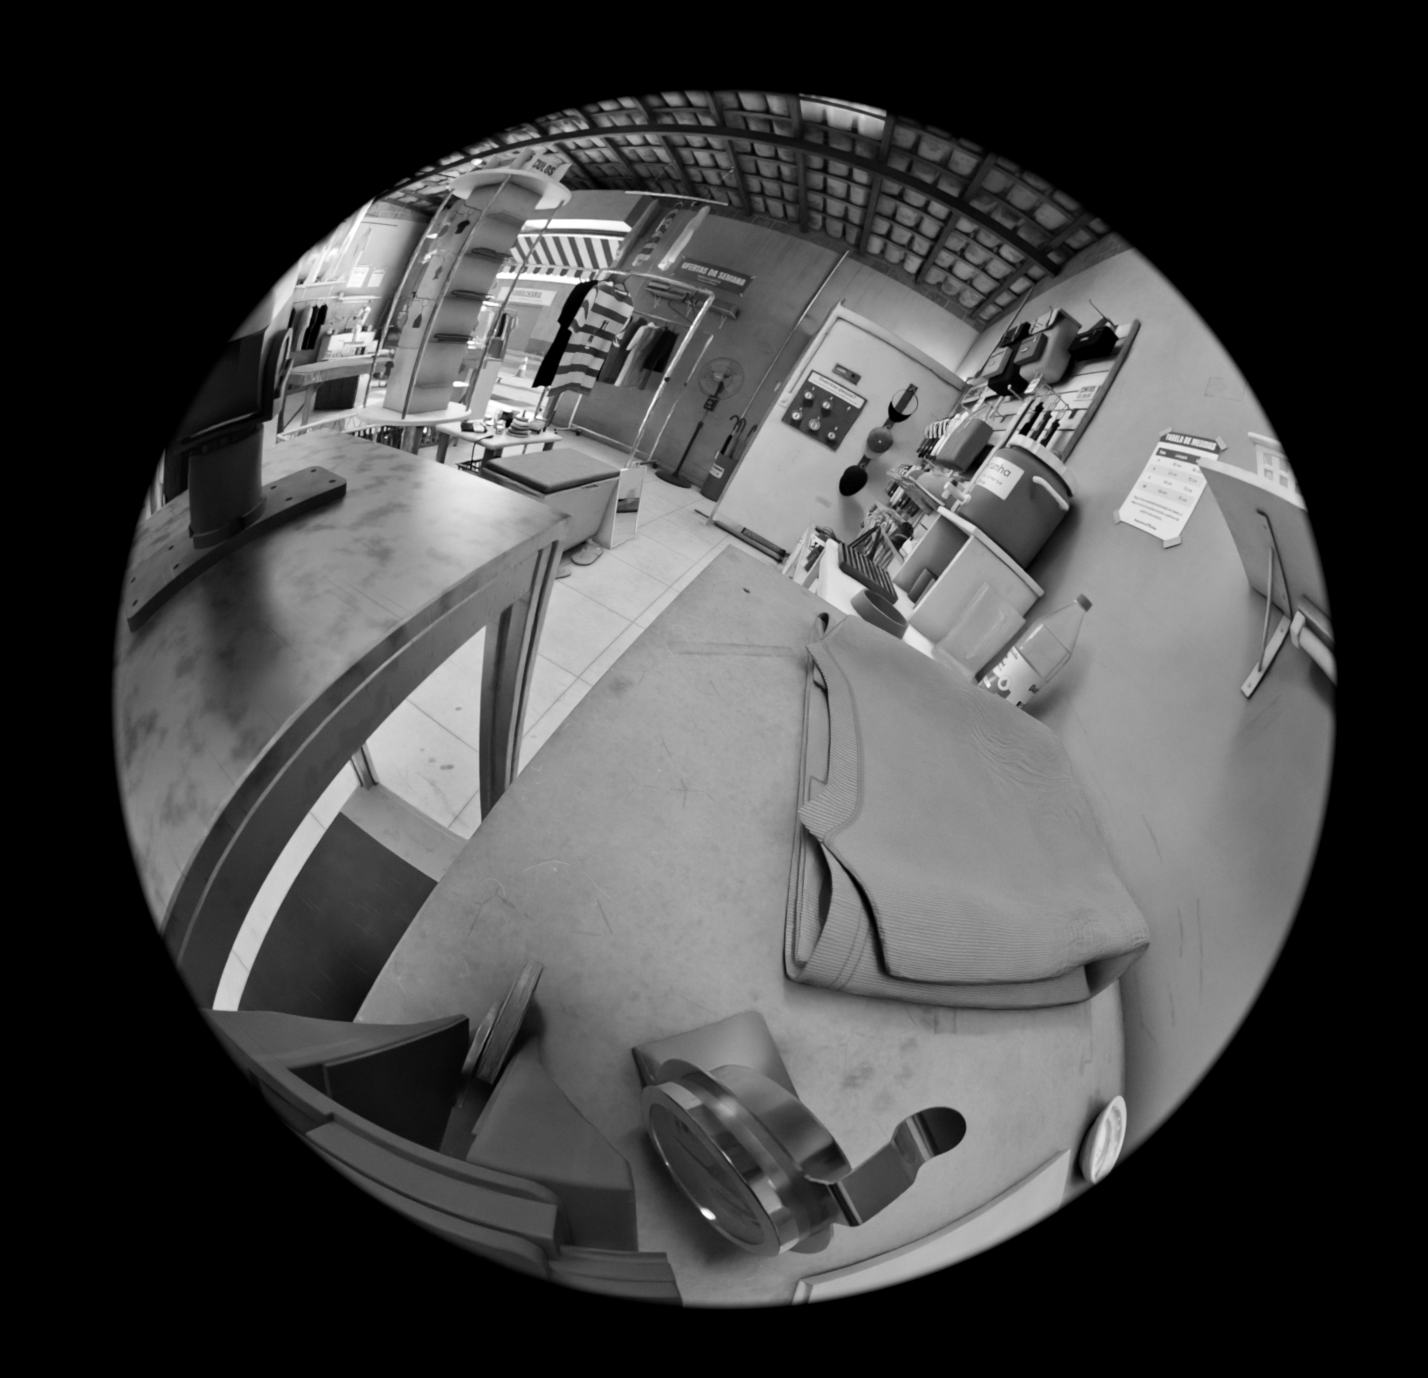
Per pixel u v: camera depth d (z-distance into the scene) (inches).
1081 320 24.89
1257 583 6.12
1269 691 5.54
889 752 10.28
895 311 90.98
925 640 32.48
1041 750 13.22
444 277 15.71
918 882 6.25
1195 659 11.30
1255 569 5.80
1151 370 12.93
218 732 2.42
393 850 22.49
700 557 98.28
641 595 73.58
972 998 5.62
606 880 5.41
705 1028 4.33
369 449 8.98
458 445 90.62
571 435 139.72
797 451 99.45
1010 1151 2.92
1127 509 18.77
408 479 8.71
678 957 5.02
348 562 5.70
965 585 30.05
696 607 12.00
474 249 14.28
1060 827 11.11
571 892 5.03
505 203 11.22
